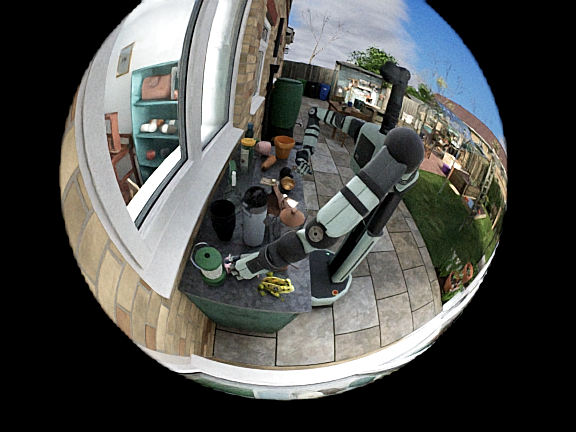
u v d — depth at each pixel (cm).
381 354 42.3
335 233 30.6
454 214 256.7
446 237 198.1
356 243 100.9
